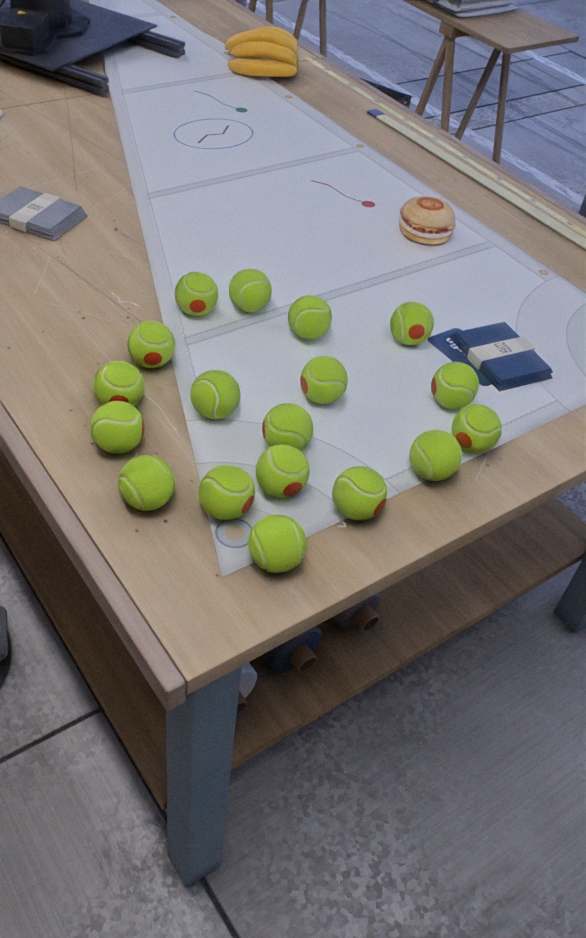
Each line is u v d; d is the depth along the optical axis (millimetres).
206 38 2145
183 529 1022
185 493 1063
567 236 1610
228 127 1804
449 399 1191
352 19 4751
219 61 2055
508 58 3261
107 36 1988
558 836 1617
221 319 1325
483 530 1090
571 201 3467
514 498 1115
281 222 1550
